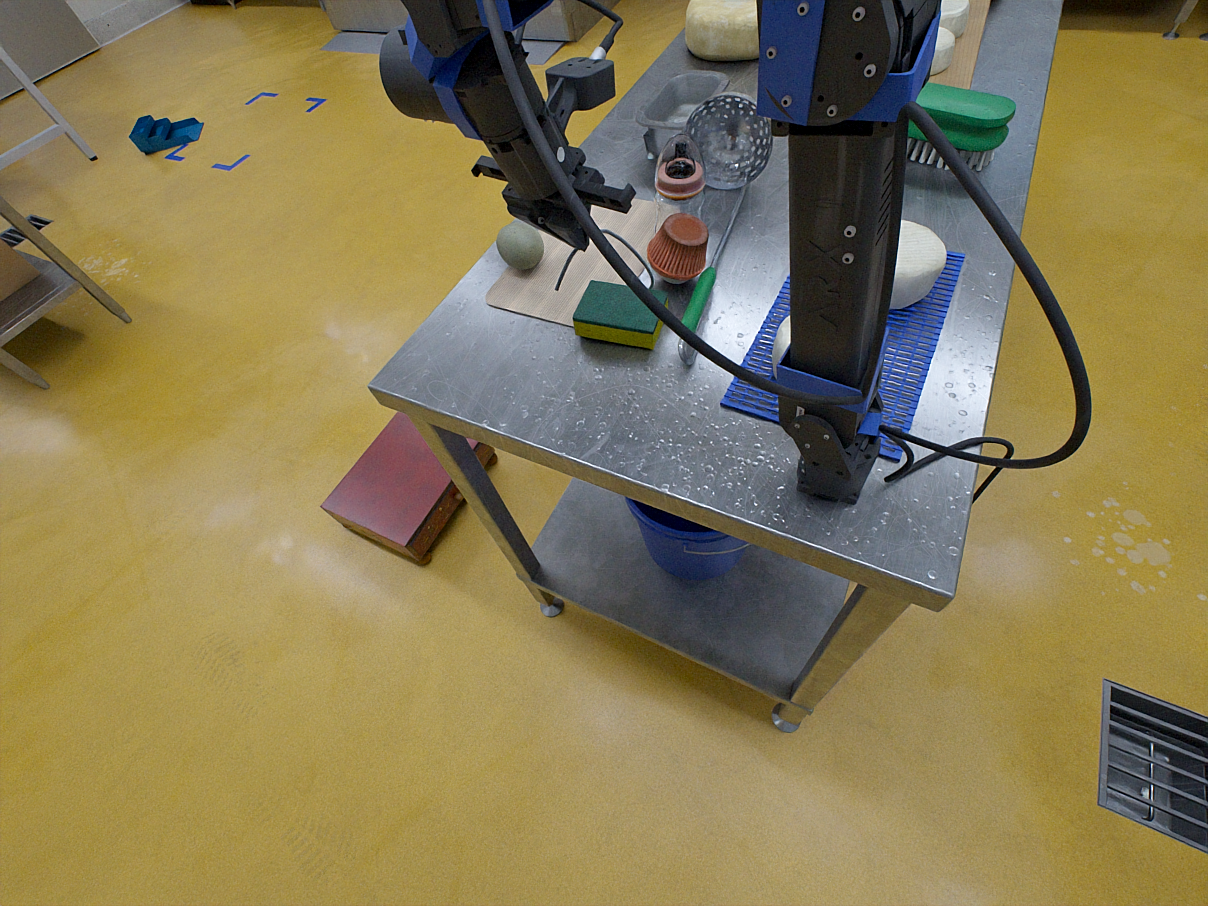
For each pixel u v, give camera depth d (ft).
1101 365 5.193
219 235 8.817
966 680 3.909
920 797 3.578
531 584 4.001
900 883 3.359
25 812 4.305
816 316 1.210
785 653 3.440
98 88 13.605
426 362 2.305
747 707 4.008
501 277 2.540
